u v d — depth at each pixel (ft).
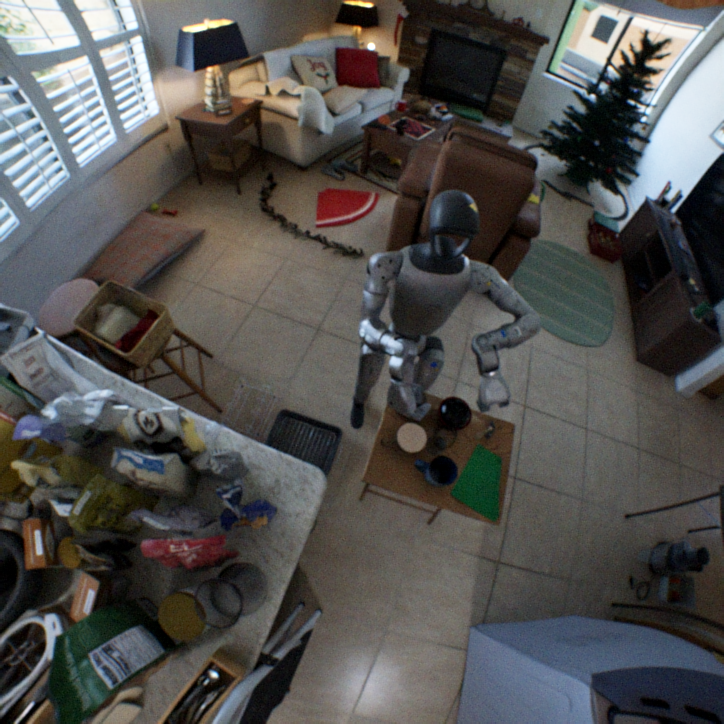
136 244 6.710
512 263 6.478
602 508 5.421
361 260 7.749
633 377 7.008
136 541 2.072
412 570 4.722
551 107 11.673
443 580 4.680
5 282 4.713
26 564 1.501
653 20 7.517
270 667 1.948
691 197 6.749
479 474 3.435
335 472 5.355
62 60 3.915
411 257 2.755
